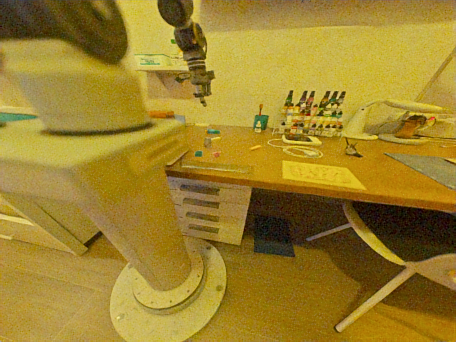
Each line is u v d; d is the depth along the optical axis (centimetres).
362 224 56.4
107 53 19.7
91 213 28.2
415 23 62.9
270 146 64.1
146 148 22.2
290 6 66.8
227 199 65.4
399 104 61.6
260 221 106.3
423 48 66.6
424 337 57.7
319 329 59.1
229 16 72.5
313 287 72.0
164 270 48.1
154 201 31.6
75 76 17.6
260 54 78.9
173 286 58.5
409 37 65.5
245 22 72.7
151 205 31.4
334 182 38.5
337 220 111.1
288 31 71.7
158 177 30.7
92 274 74.9
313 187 36.6
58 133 22.4
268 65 81.0
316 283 73.5
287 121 80.4
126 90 21.9
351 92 81.1
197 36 45.2
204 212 74.7
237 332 57.8
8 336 55.6
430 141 77.3
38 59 17.5
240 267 79.5
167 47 85.0
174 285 58.4
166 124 30.5
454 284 34.7
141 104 25.3
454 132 82.9
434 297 69.4
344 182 38.3
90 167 15.1
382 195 34.2
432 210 63.8
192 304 62.1
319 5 65.0
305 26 69.6
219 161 48.8
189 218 80.8
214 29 76.4
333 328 59.4
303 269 79.3
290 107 81.8
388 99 66.4
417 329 59.7
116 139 20.4
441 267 33.4
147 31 82.3
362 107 75.6
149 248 38.2
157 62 80.6
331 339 56.7
